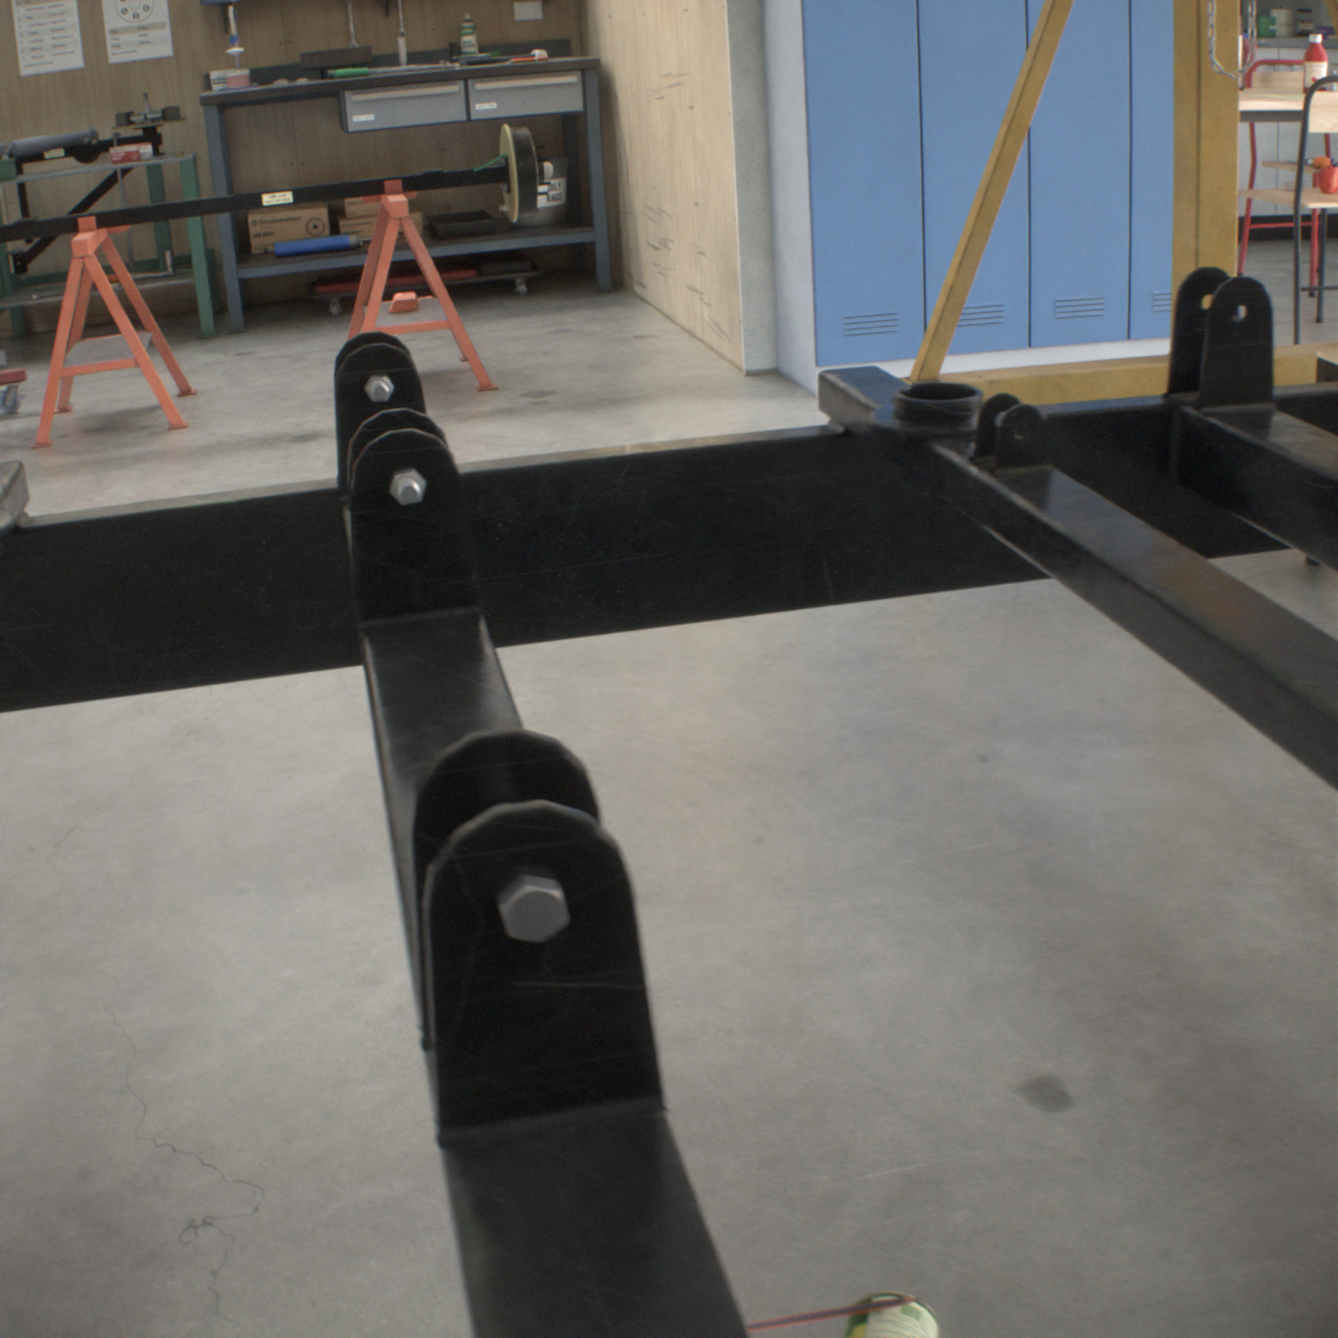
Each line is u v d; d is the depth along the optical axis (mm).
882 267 4246
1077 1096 1580
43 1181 1541
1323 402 1862
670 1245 618
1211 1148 1484
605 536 1740
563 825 641
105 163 5901
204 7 6092
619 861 652
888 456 1629
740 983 1816
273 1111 1641
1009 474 1392
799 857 2073
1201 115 3010
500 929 652
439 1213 1484
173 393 5040
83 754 2503
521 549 1726
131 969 1910
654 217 5585
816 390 4356
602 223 6128
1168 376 1837
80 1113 1646
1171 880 1950
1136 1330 1277
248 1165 1560
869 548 1809
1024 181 4234
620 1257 613
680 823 2179
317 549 1679
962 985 1780
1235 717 2366
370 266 4963
